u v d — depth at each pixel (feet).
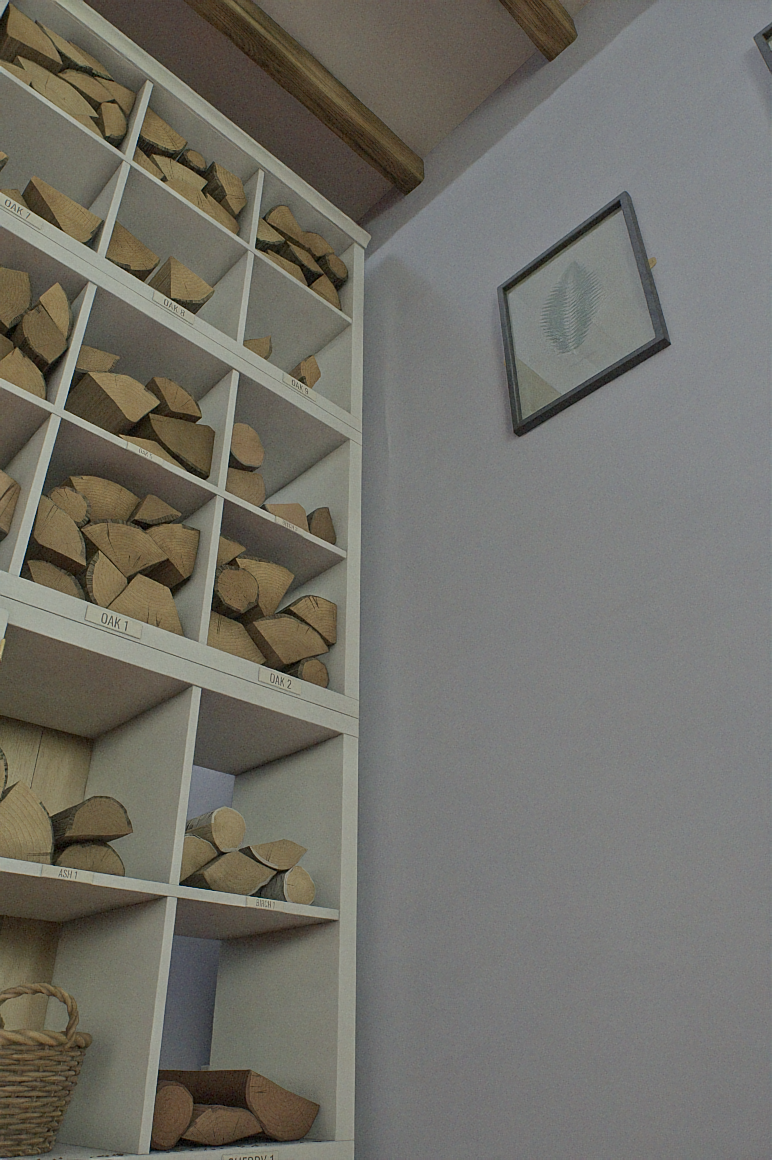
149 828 4.573
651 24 6.286
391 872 5.099
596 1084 3.685
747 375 4.474
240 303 6.518
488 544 5.528
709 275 4.934
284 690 5.259
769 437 4.235
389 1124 4.426
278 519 5.829
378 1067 4.623
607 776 4.226
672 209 5.376
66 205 5.589
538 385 5.703
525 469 5.525
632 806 4.061
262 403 6.450
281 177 7.575
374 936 5.009
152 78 6.758
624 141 6.009
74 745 5.526
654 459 4.744
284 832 5.570
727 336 4.670
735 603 4.045
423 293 7.353
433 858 4.889
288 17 7.186
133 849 4.622
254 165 7.436
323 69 7.485
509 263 6.533
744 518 4.176
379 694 5.801
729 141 5.211
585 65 6.759
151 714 5.060
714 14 5.771
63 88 6.177
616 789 4.160
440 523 5.989
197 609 5.110
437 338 6.913
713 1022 3.420
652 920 3.776
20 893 4.140
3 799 3.927
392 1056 4.580
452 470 6.110
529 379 5.798
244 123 8.016
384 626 6.037
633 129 5.982
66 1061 3.733
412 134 8.127
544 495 5.303
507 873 4.463
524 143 7.017
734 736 3.806
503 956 4.291
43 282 5.433
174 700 4.901
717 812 3.736
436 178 7.969
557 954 4.067
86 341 5.883
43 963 4.862
